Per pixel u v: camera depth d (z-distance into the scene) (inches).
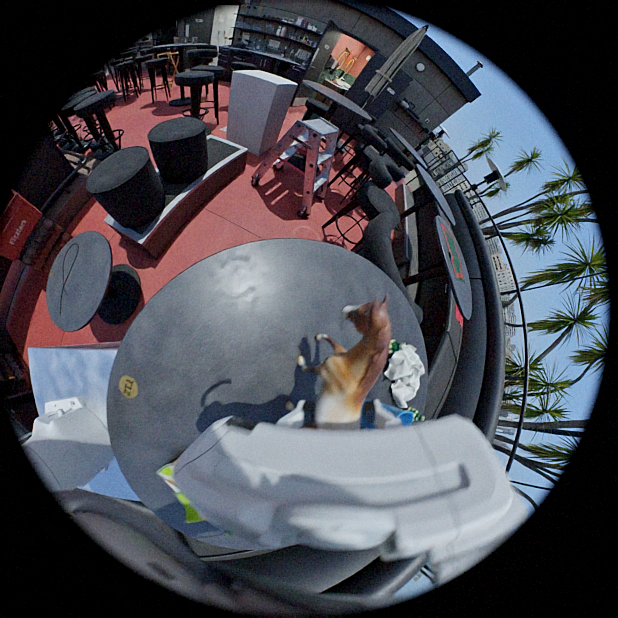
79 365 4.77
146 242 27.10
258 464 2.47
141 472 3.81
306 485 1.99
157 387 5.74
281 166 54.11
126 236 25.57
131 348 5.45
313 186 43.06
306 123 25.38
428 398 28.19
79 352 4.95
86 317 14.41
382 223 18.47
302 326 9.42
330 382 5.28
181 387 6.29
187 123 18.65
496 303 37.05
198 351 6.98
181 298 6.98
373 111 64.64
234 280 8.24
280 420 4.37
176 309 6.80
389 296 13.15
